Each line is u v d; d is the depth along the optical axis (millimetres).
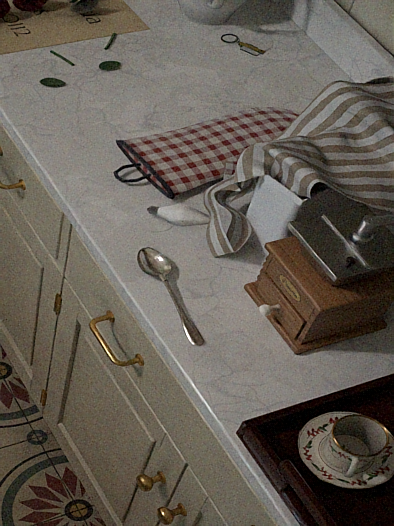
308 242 1218
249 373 1283
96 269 1445
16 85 1585
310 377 1293
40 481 2061
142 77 1643
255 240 1414
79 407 1794
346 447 1209
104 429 1708
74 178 1468
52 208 1522
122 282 1352
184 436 1370
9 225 1782
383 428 1177
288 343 1316
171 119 1585
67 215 1444
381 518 1165
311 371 1300
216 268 1393
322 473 1181
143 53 1685
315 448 1206
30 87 1587
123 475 1704
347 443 1213
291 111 1611
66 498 2045
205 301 1351
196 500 1428
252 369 1288
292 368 1298
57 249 1574
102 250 1384
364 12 1683
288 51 1748
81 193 1450
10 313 1989
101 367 1606
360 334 1343
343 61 1722
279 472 1150
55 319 1725
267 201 1342
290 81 1693
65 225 1510
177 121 1584
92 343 1622
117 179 1480
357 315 1303
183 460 1419
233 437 1217
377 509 1172
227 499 1313
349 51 1699
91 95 1595
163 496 1549
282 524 1166
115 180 1478
